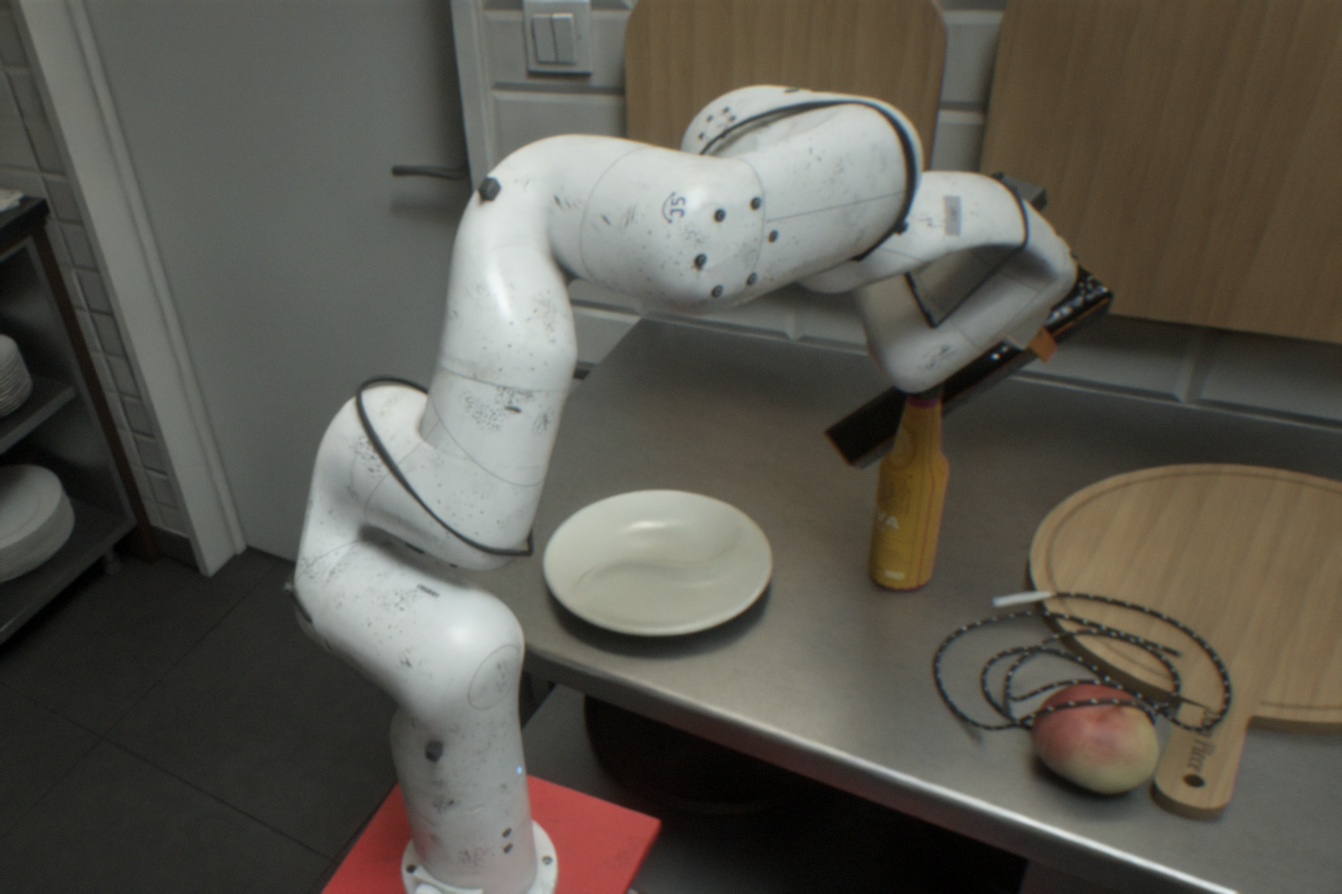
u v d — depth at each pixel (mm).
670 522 1307
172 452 2634
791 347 1511
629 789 1539
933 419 1066
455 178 1772
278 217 2146
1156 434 1254
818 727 1085
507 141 1623
